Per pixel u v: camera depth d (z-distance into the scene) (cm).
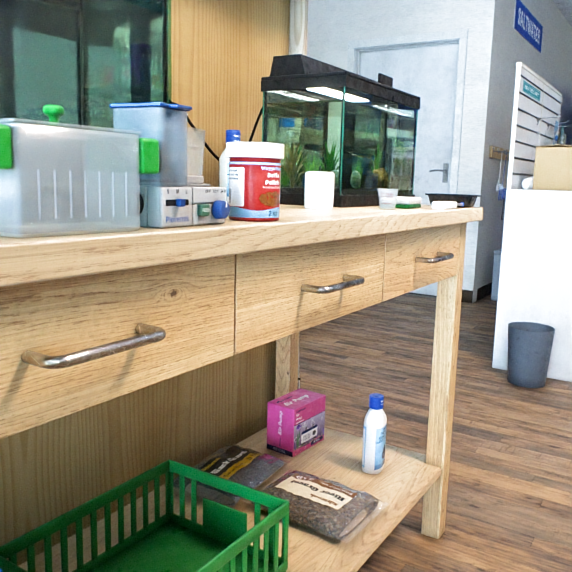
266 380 185.8
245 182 77.1
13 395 51.5
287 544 114.8
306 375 298.2
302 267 89.0
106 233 56.7
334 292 98.2
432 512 163.5
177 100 141.3
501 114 507.0
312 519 128.5
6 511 115.1
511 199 305.0
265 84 134.0
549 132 370.7
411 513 176.3
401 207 132.1
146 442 144.8
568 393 283.5
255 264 79.0
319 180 117.3
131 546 121.5
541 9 587.0
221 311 74.1
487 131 478.1
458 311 156.4
